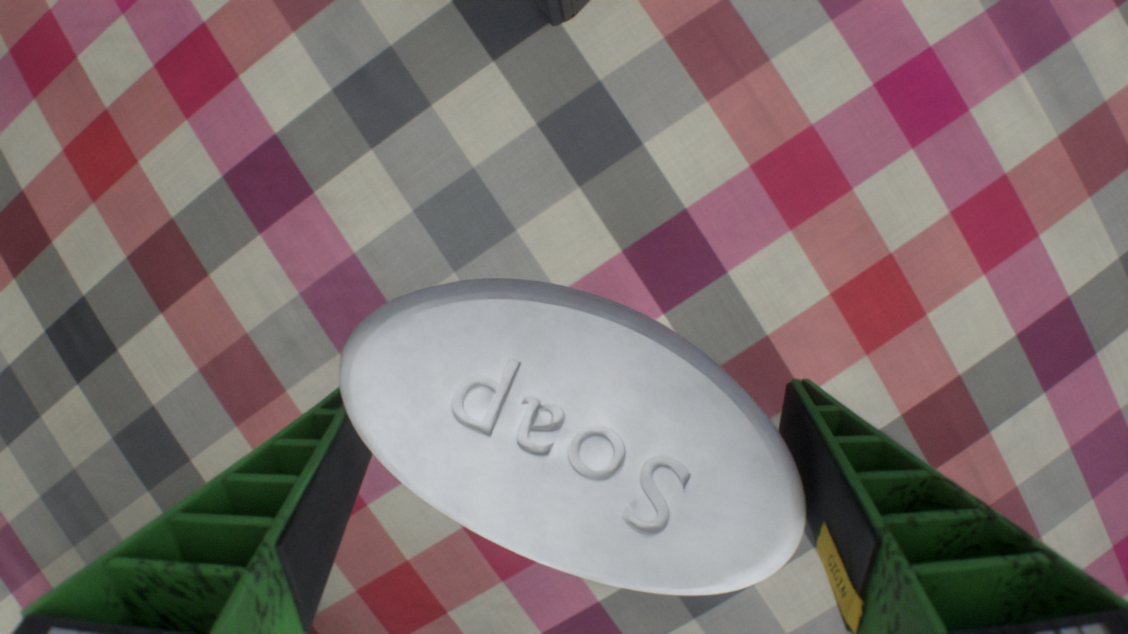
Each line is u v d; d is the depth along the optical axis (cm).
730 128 34.4
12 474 39.8
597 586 37.9
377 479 38.0
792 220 34.8
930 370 35.2
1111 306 34.0
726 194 34.8
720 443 12.4
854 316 35.1
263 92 35.7
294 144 36.0
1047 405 35.0
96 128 36.6
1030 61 32.8
